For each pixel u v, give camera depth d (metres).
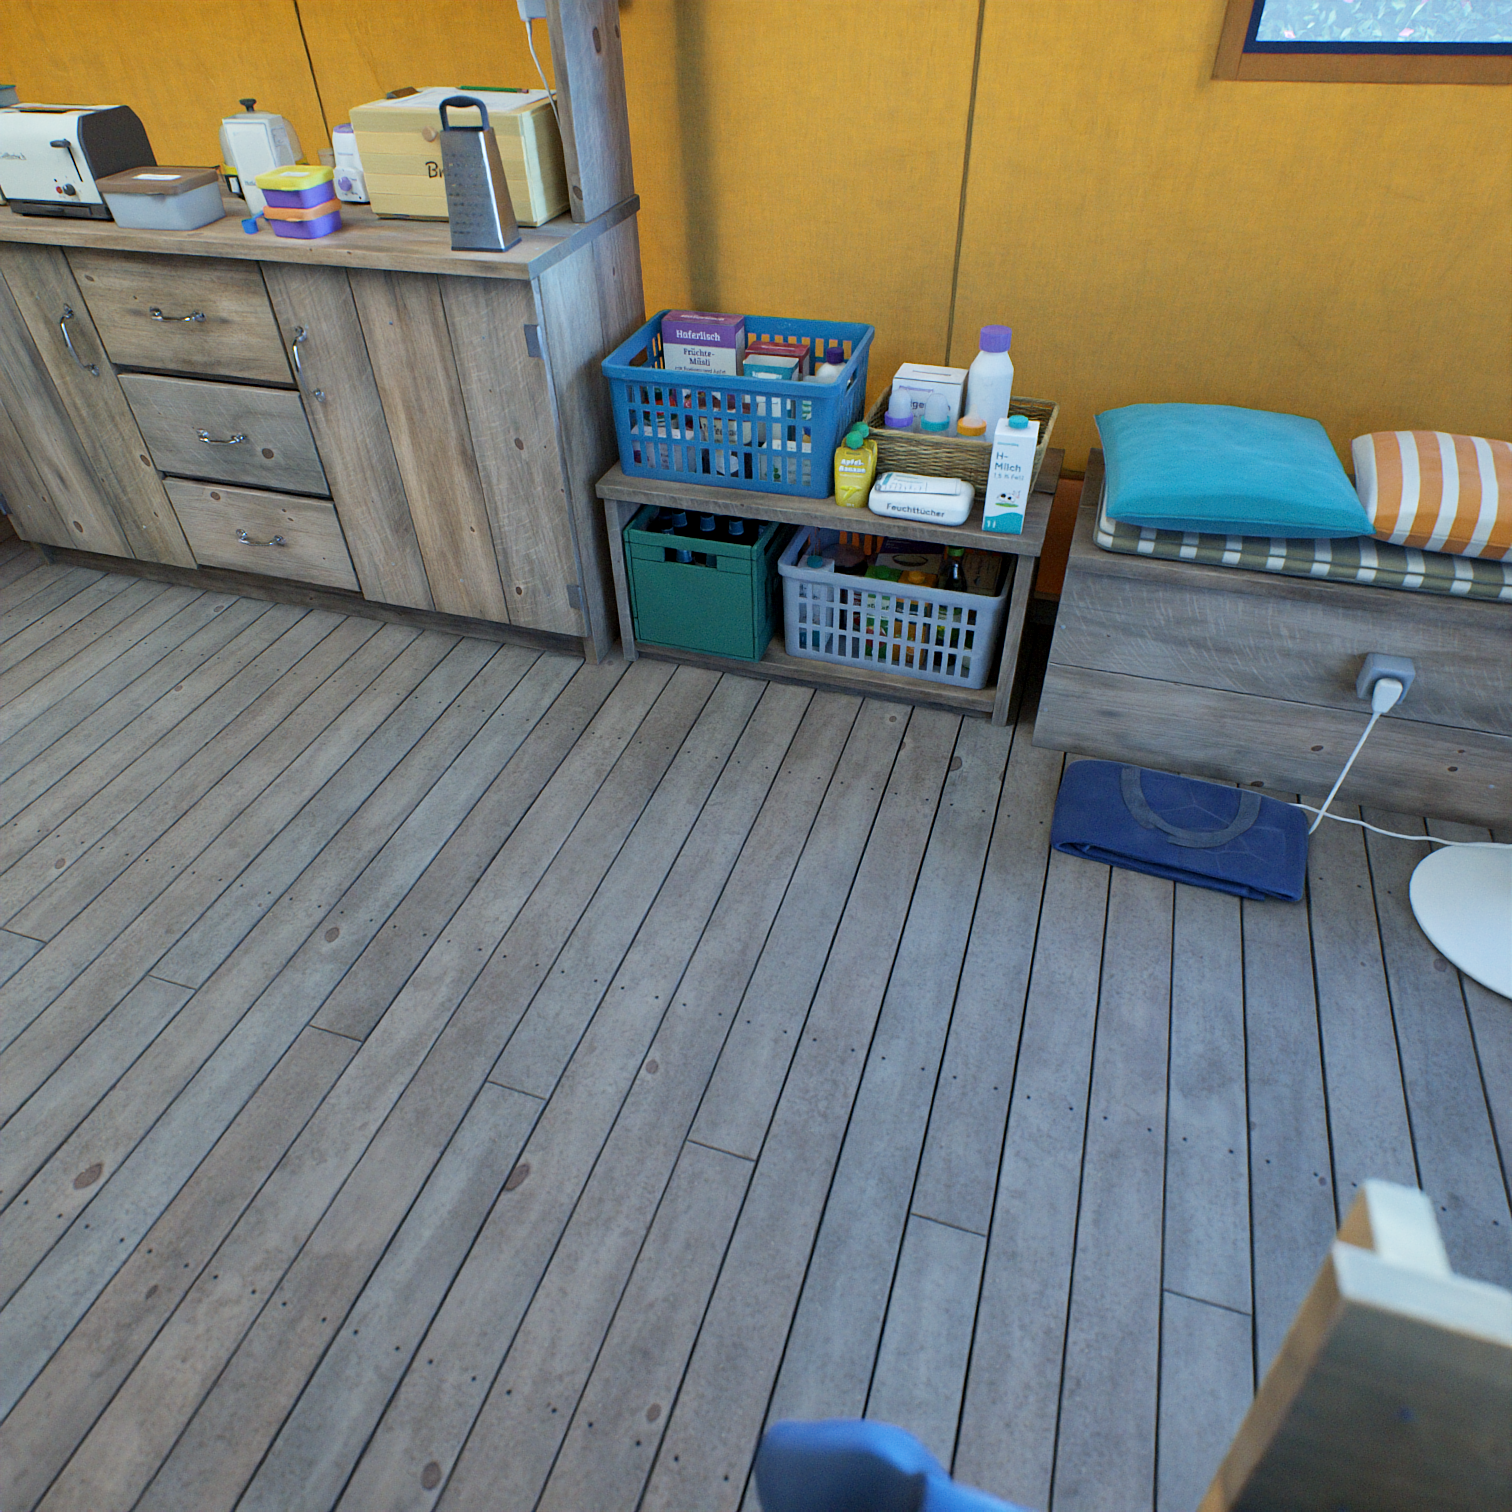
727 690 2.340
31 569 2.859
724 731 2.230
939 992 1.701
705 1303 1.344
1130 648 1.944
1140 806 1.950
